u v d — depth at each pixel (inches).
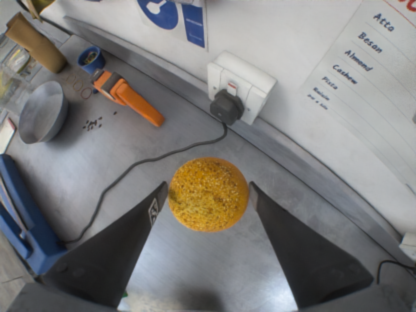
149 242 13.29
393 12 2.20
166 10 7.87
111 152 15.24
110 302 1.99
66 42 19.89
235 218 5.69
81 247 2.45
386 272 10.99
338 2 3.17
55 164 15.24
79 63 16.21
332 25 3.91
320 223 13.01
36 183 14.84
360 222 11.64
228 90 8.62
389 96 4.12
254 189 5.57
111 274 2.23
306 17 4.29
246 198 5.87
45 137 13.88
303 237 2.85
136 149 15.20
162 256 12.99
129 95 12.56
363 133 6.32
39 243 10.45
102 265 2.19
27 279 35.59
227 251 12.93
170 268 12.73
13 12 26.56
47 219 13.88
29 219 11.77
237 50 7.87
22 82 20.09
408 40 2.39
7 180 12.79
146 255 13.03
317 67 5.64
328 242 2.59
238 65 8.06
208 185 5.46
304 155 10.92
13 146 16.16
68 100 17.02
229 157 14.70
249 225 13.35
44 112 16.76
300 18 4.47
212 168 5.73
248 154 14.69
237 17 6.06
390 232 9.10
